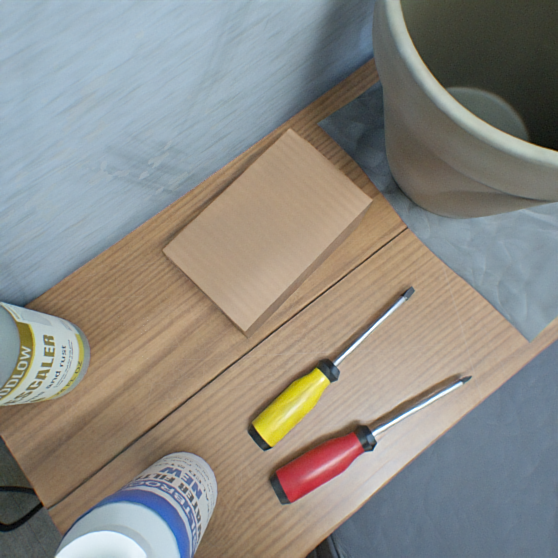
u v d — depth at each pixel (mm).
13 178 316
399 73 277
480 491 829
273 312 439
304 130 488
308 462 397
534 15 413
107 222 442
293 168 404
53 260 436
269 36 372
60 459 420
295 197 398
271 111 475
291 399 405
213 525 409
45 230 388
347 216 395
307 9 377
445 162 296
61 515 411
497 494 827
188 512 288
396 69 279
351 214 395
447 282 454
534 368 870
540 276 454
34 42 247
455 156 284
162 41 302
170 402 430
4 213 339
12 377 314
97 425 426
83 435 424
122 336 443
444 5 397
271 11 349
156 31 292
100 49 276
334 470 394
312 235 391
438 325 445
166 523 249
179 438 424
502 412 854
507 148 252
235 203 397
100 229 444
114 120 332
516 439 848
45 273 446
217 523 409
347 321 446
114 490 415
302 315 447
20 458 421
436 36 422
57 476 417
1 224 347
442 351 440
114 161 371
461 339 443
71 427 426
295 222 394
